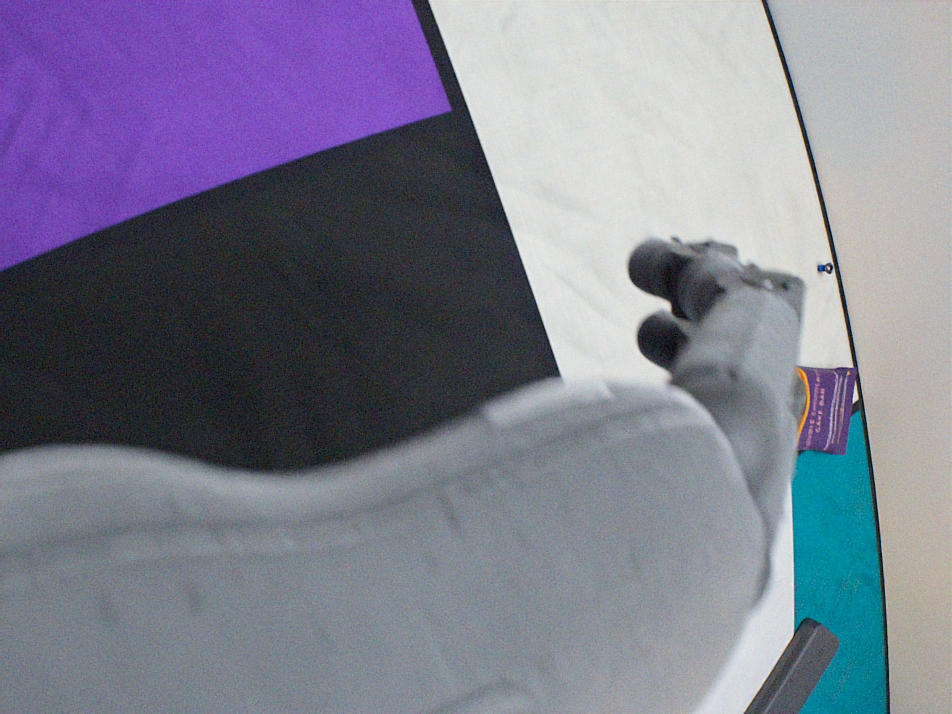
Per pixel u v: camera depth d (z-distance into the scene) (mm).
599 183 393
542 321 387
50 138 278
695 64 414
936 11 322
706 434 64
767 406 76
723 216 434
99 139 287
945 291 402
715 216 431
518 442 58
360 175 337
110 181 291
